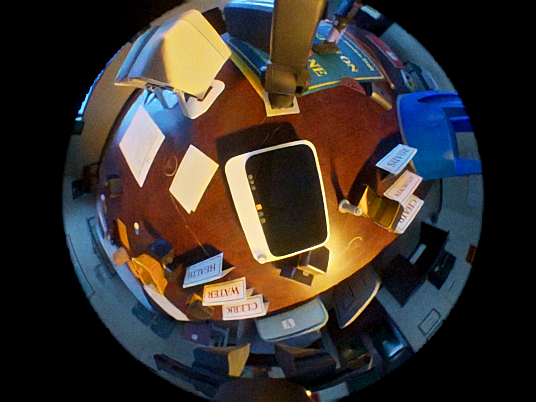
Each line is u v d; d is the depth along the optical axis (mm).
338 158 285
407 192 246
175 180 277
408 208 283
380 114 259
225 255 324
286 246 252
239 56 217
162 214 297
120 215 292
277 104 229
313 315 440
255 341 714
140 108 218
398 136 272
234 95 248
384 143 277
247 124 265
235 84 241
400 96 223
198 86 164
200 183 267
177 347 701
